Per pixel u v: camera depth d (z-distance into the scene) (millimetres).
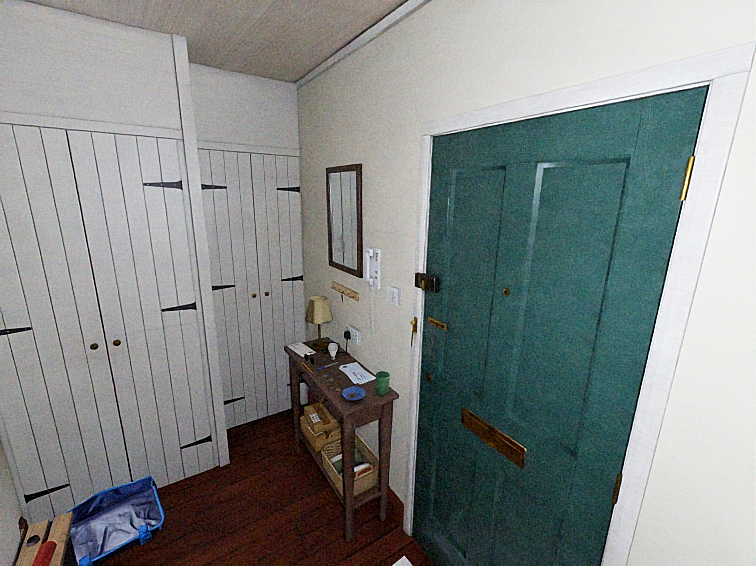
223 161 2251
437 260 1432
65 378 1745
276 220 2520
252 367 2659
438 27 1276
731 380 719
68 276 1667
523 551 1253
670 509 838
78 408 1802
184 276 1941
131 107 1677
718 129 682
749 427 705
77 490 1878
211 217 2283
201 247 1957
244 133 2302
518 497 1243
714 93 682
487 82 1128
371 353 1989
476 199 1243
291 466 2320
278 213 2517
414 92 1426
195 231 1924
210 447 2234
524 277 1105
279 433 2637
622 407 903
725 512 752
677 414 804
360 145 1824
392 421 1882
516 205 1095
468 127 1205
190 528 1878
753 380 692
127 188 1719
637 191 820
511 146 1085
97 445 1885
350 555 1757
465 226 1302
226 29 1641
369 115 1721
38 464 1760
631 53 796
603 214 901
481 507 1387
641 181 811
